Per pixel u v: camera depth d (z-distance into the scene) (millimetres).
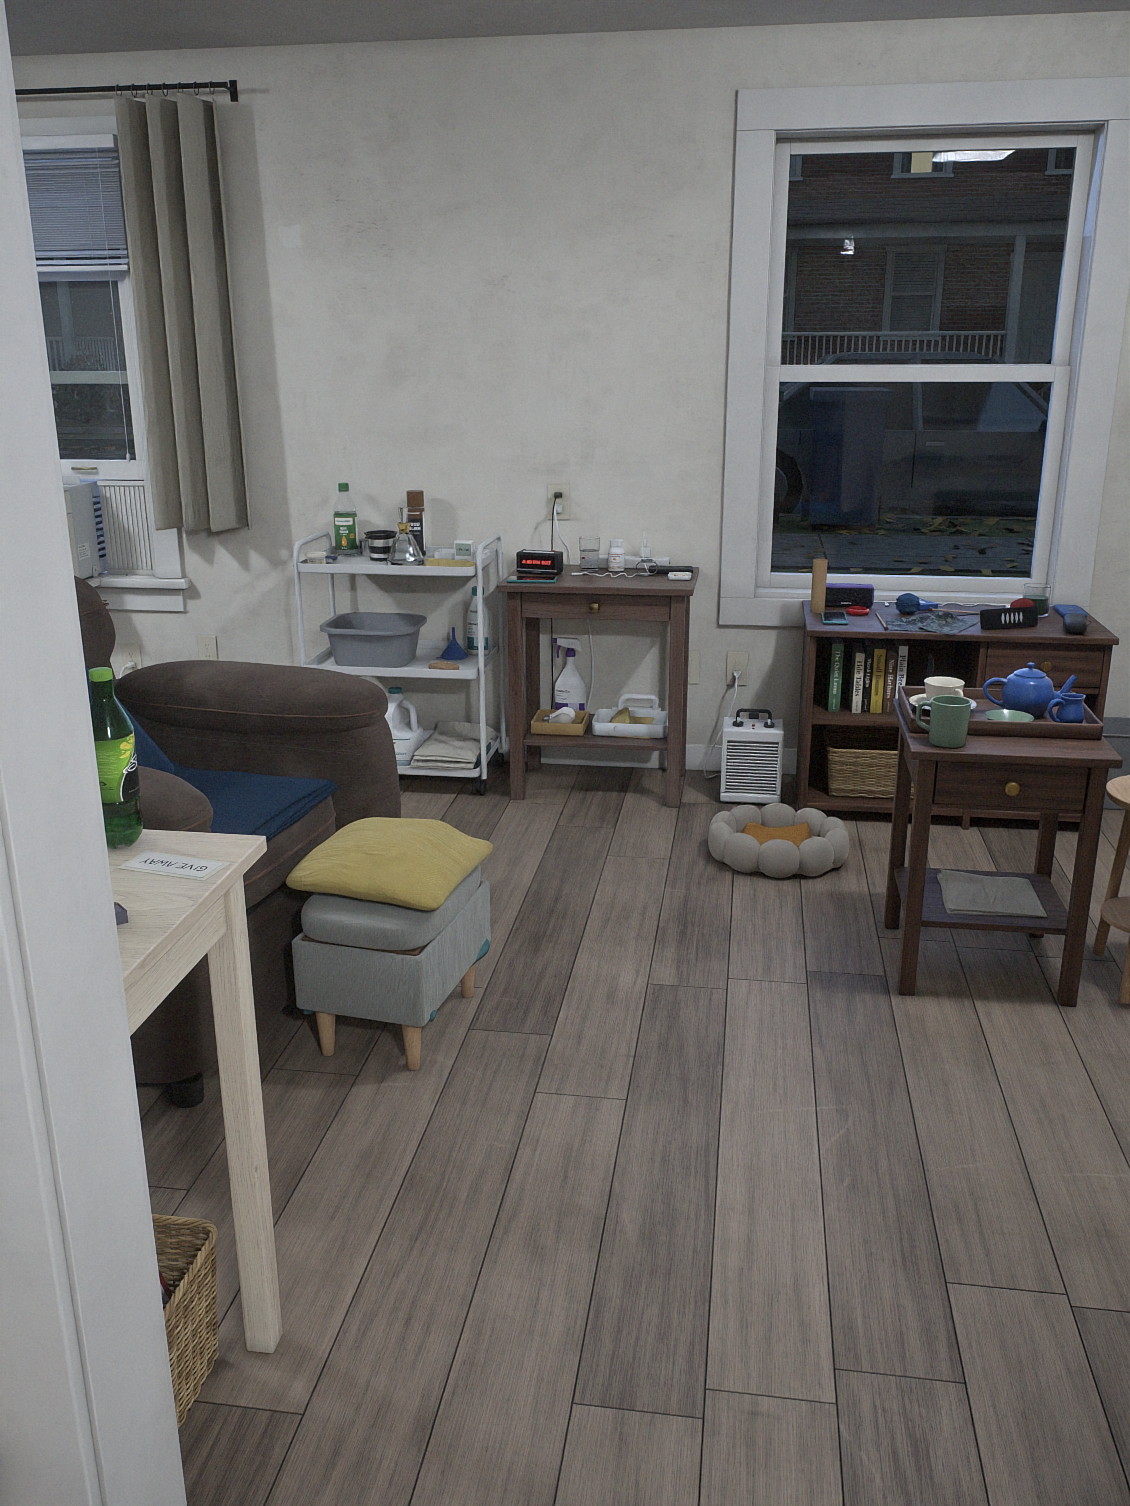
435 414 4129
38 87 4008
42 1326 1025
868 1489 1614
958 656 4004
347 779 2938
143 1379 1156
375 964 2463
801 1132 2347
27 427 908
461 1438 1692
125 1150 1103
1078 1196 2167
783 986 2881
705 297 3896
